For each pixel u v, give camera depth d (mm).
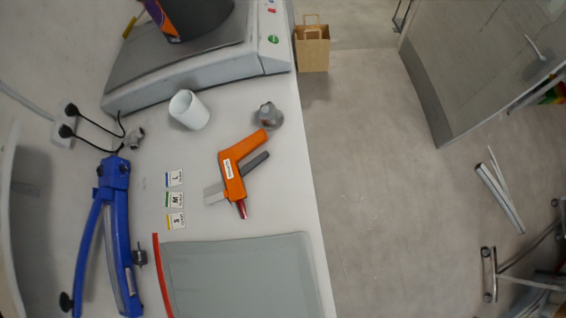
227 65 476
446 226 1231
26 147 143
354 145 1402
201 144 503
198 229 438
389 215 1264
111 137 517
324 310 388
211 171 482
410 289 1110
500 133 1451
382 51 1669
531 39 438
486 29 670
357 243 1213
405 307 1070
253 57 472
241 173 461
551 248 1080
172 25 386
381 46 1689
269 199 464
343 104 1496
